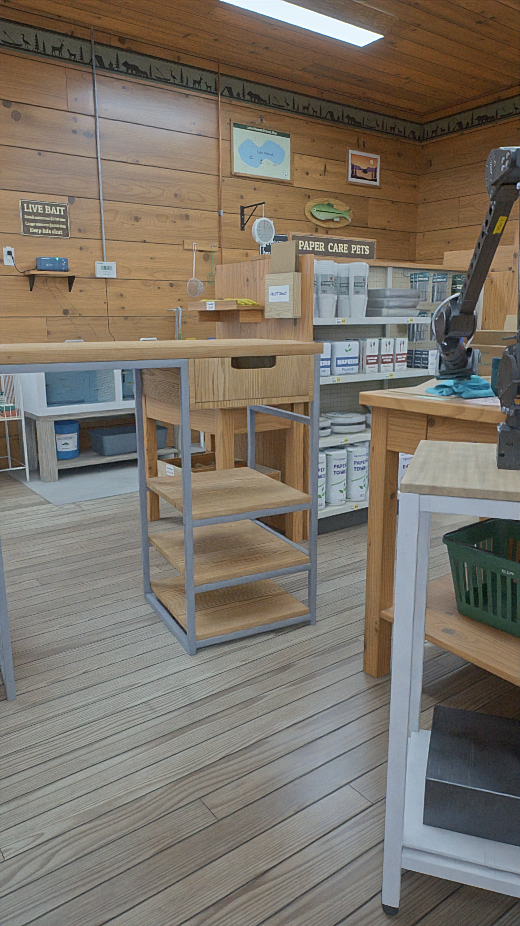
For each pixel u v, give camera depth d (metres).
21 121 4.330
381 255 6.480
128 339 5.048
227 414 2.744
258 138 5.403
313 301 3.006
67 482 4.260
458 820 1.166
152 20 4.419
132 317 5.036
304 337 2.960
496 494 0.961
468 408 1.520
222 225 5.361
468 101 6.040
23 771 1.555
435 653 2.089
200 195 5.197
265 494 2.201
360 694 1.865
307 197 5.821
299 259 2.916
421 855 1.144
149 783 1.513
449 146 6.268
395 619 1.053
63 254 4.643
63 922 1.167
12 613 2.386
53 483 4.237
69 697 1.857
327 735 1.683
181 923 1.164
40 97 4.373
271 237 5.290
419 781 1.303
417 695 1.438
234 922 1.165
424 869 1.135
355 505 3.299
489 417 1.477
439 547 3.044
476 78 5.530
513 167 1.092
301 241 3.290
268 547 2.325
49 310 4.654
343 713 1.776
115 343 2.097
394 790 1.119
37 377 4.096
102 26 4.506
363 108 6.021
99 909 1.192
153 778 1.530
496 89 5.779
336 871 1.271
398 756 1.103
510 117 5.727
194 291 5.315
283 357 2.021
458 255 4.305
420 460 1.156
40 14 4.275
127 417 5.045
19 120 4.321
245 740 1.665
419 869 1.138
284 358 2.024
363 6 4.198
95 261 4.788
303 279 2.912
